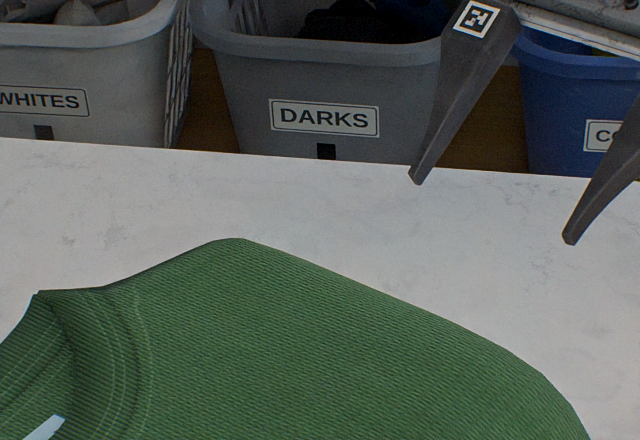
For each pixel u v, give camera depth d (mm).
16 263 878
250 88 1722
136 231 899
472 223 897
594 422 767
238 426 617
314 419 619
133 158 958
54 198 926
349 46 1647
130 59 1737
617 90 1645
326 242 886
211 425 618
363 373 639
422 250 879
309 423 617
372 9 1931
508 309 836
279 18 2043
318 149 1914
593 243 880
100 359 649
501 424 628
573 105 1668
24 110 1786
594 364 800
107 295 686
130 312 676
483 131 2052
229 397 631
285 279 691
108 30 1685
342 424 616
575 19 668
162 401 629
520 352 809
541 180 929
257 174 941
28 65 1740
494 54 680
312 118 1733
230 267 698
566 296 844
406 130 1736
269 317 670
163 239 892
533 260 869
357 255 876
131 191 930
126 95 1771
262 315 671
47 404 633
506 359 653
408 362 644
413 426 617
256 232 895
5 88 1767
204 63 2205
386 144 1746
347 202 916
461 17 685
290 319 668
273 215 908
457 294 847
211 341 658
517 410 635
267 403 627
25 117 1795
